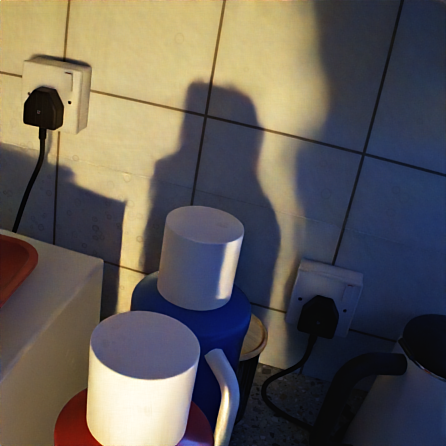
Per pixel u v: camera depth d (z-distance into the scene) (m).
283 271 0.824
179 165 0.797
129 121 0.789
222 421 0.529
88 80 0.769
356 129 0.720
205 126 0.767
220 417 0.529
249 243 0.819
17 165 0.861
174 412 0.380
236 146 0.767
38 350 0.577
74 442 0.397
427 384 0.597
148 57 0.747
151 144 0.795
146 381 0.356
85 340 0.713
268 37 0.701
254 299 0.853
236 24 0.704
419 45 0.661
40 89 0.743
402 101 0.692
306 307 0.775
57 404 0.667
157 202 0.828
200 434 0.424
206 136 0.772
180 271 0.532
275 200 0.784
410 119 0.698
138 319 0.407
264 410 0.809
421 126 0.698
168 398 0.369
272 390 0.848
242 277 0.843
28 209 0.887
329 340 0.851
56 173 0.849
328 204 0.768
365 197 0.752
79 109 0.764
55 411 0.665
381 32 0.666
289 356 0.879
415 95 0.686
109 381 0.362
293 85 0.718
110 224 0.861
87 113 0.795
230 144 0.768
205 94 0.749
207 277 0.531
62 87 0.754
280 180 0.771
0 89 0.817
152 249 0.861
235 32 0.708
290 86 0.719
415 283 0.782
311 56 0.698
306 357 0.811
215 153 0.778
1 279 0.633
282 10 0.684
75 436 0.400
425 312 0.796
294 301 0.798
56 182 0.856
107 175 0.830
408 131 0.705
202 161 0.787
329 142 0.735
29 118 0.755
